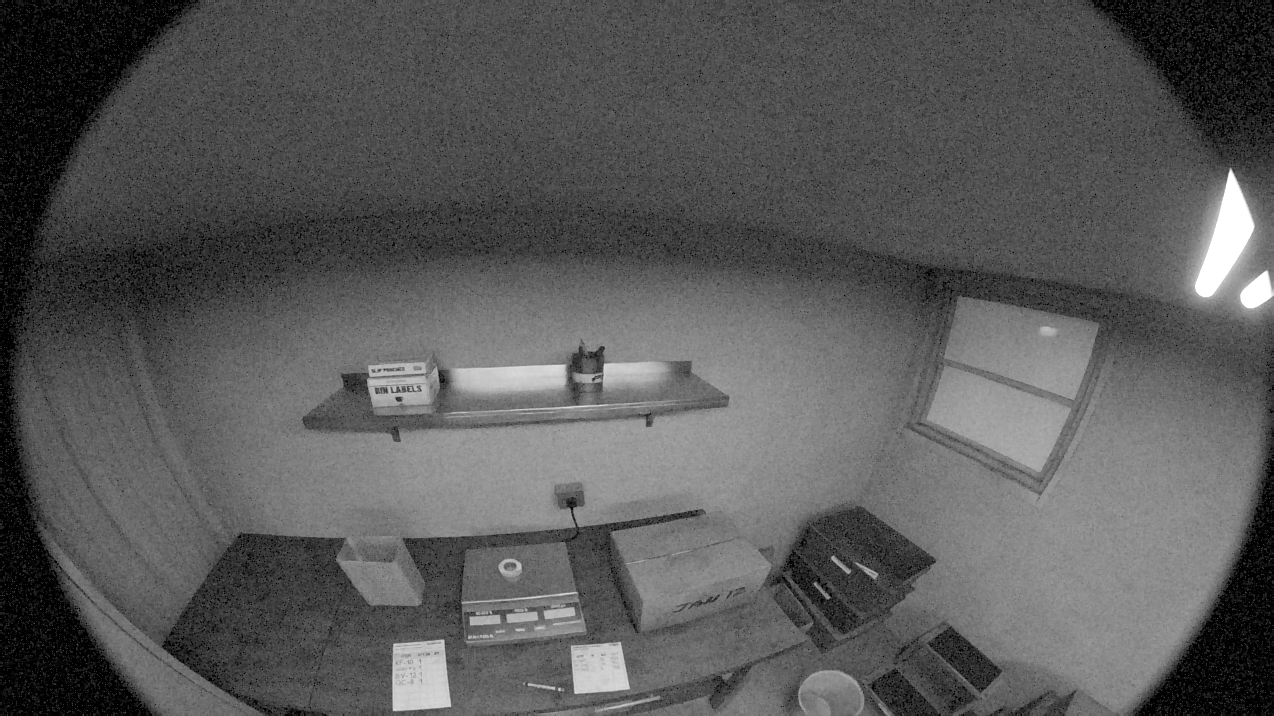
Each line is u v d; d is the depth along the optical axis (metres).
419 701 0.494
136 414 0.496
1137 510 0.499
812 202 0.557
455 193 0.575
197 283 0.576
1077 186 0.186
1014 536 0.918
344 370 0.817
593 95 0.230
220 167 0.213
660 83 0.207
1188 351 0.384
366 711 0.424
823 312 1.194
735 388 1.199
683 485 1.297
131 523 0.398
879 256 1.183
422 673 0.573
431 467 0.991
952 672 0.777
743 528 1.512
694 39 0.146
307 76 0.126
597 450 1.134
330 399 0.725
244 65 0.086
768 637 0.767
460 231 0.791
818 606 1.407
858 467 1.616
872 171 0.341
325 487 0.902
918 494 1.394
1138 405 0.546
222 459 0.749
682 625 0.821
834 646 1.298
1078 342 0.765
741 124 0.274
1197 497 0.315
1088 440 0.706
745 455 1.331
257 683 0.367
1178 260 0.196
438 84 0.185
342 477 0.911
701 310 1.058
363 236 0.717
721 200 0.635
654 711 1.055
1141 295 0.486
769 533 1.594
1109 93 0.062
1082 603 0.574
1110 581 0.510
